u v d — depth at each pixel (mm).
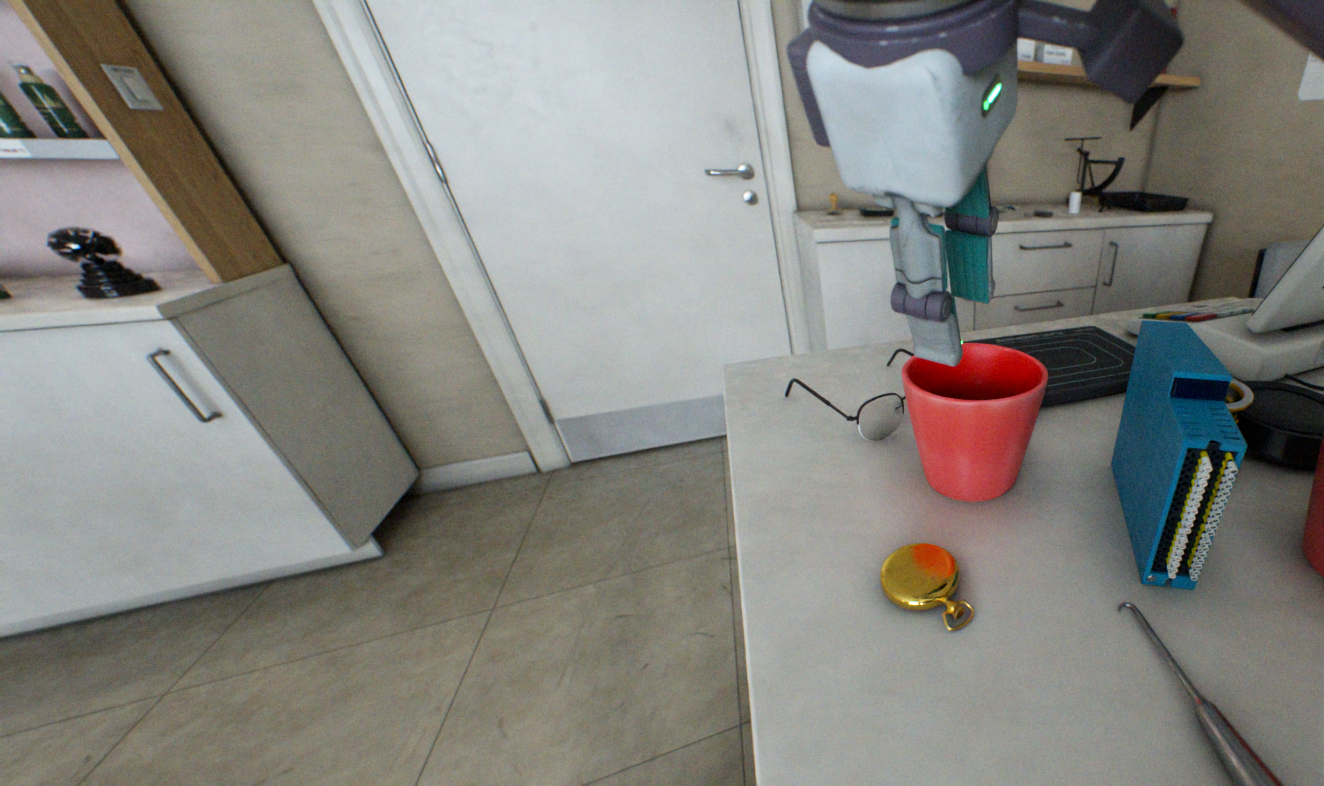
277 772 998
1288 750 230
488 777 999
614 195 1615
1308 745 232
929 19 140
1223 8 1927
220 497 1233
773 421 482
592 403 1871
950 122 154
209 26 1166
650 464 1954
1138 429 352
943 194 173
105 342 1044
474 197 1481
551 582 1433
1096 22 157
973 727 235
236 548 1292
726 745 1062
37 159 1137
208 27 1166
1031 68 1733
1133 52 155
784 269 1924
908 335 1792
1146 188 2432
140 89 1091
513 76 1401
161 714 1090
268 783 981
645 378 1907
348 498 1422
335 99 1292
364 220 1412
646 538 1597
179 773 992
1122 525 363
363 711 1106
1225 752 217
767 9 1546
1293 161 1800
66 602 1205
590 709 1121
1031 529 356
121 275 1089
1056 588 310
